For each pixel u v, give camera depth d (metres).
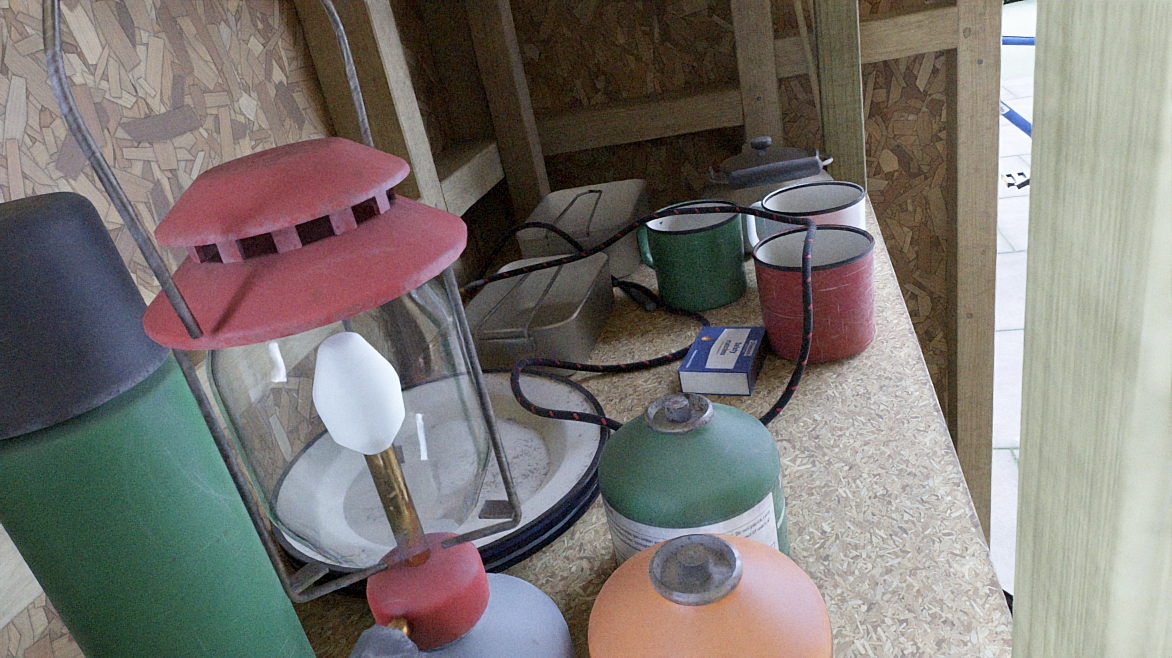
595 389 0.611
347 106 0.760
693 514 0.345
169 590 0.287
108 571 0.276
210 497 0.299
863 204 0.658
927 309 1.119
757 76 0.964
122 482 0.270
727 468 0.352
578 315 0.634
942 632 0.345
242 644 0.312
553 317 0.754
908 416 0.494
